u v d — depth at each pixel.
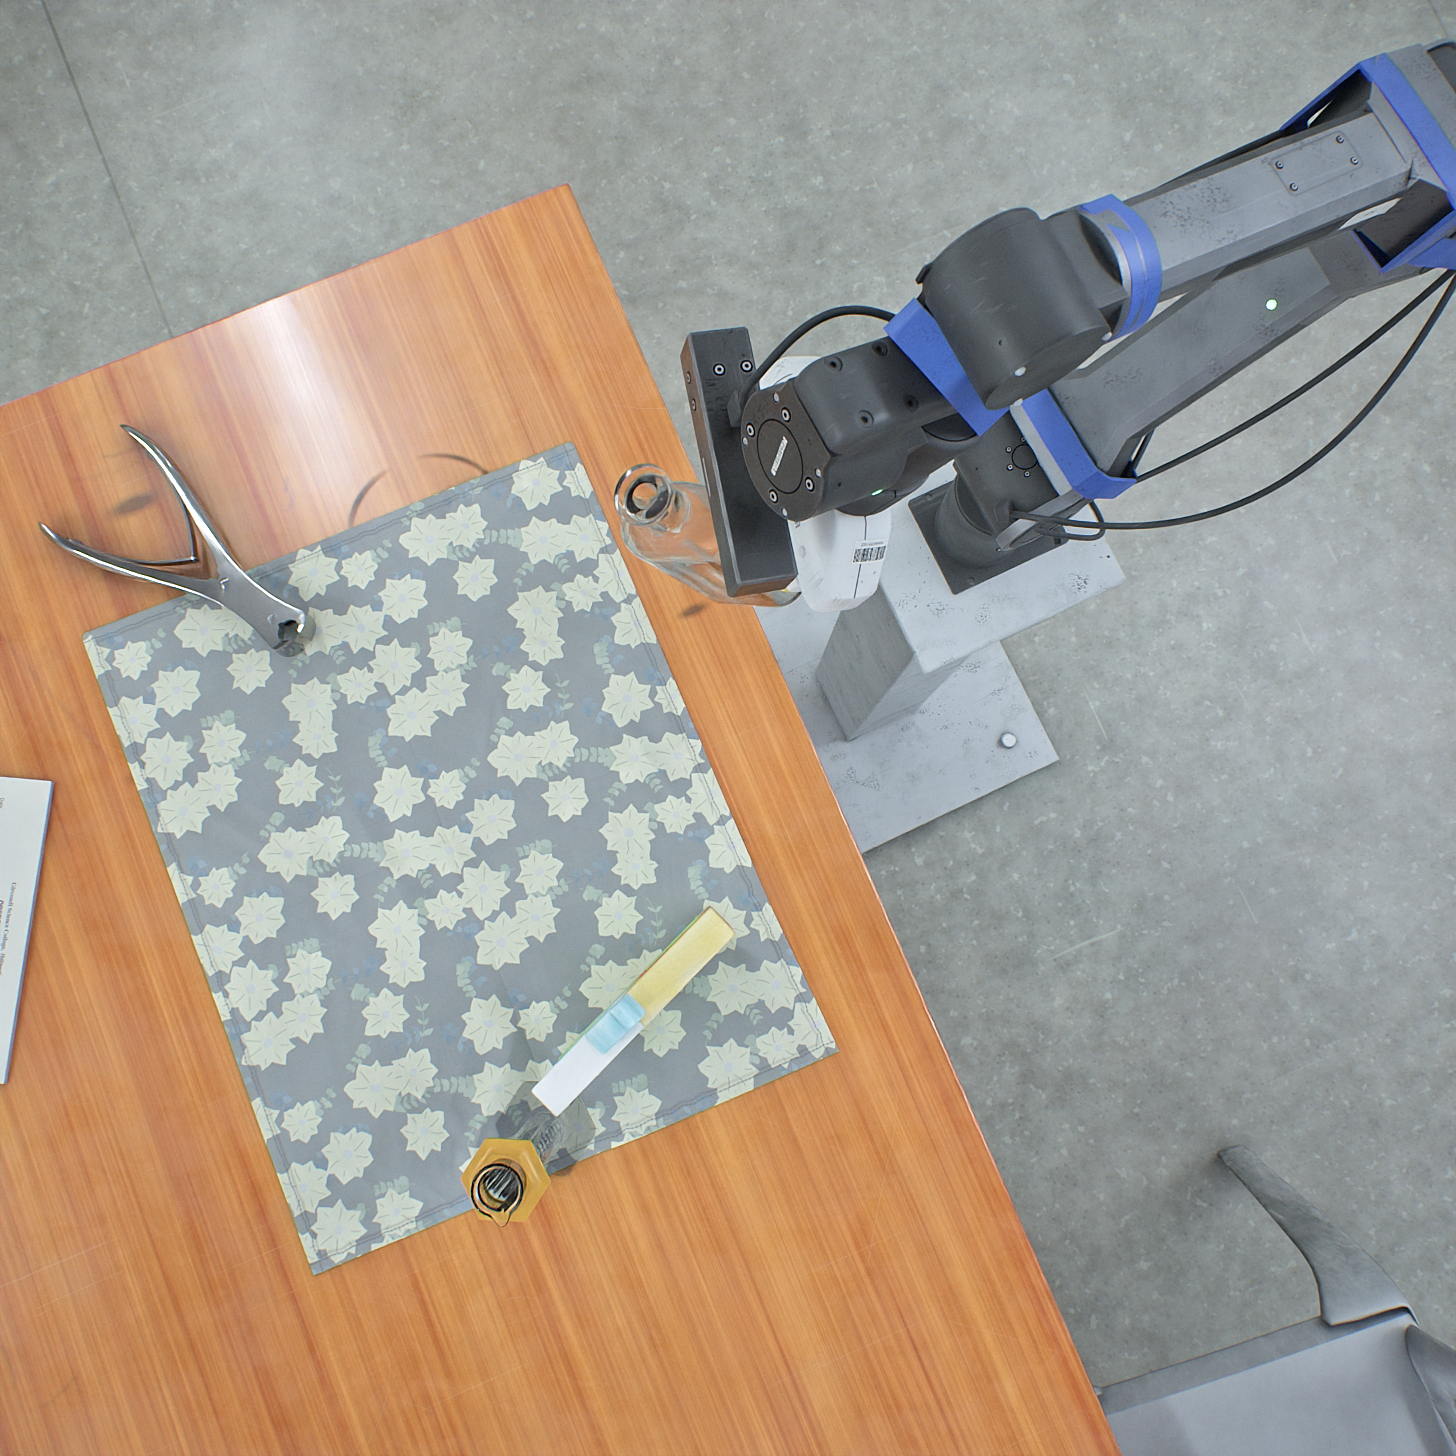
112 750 0.931
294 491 0.956
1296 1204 1.406
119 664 0.939
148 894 0.917
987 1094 1.636
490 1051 0.901
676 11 1.834
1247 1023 1.646
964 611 0.951
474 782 0.926
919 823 1.668
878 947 0.911
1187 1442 1.171
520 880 0.917
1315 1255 1.287
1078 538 0.842
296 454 0.960
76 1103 0.899
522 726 0.932
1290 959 1.657
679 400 1.758
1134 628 1.715
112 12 1.837
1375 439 1.748
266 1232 0.887
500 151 1.807
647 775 0.927
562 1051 0.901
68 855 0.921
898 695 1.384
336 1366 0.875
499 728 0.931
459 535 0.950
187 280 1.783
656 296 1.778
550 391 0.966
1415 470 1.742
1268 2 1.833
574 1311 0.879
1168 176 1.799
